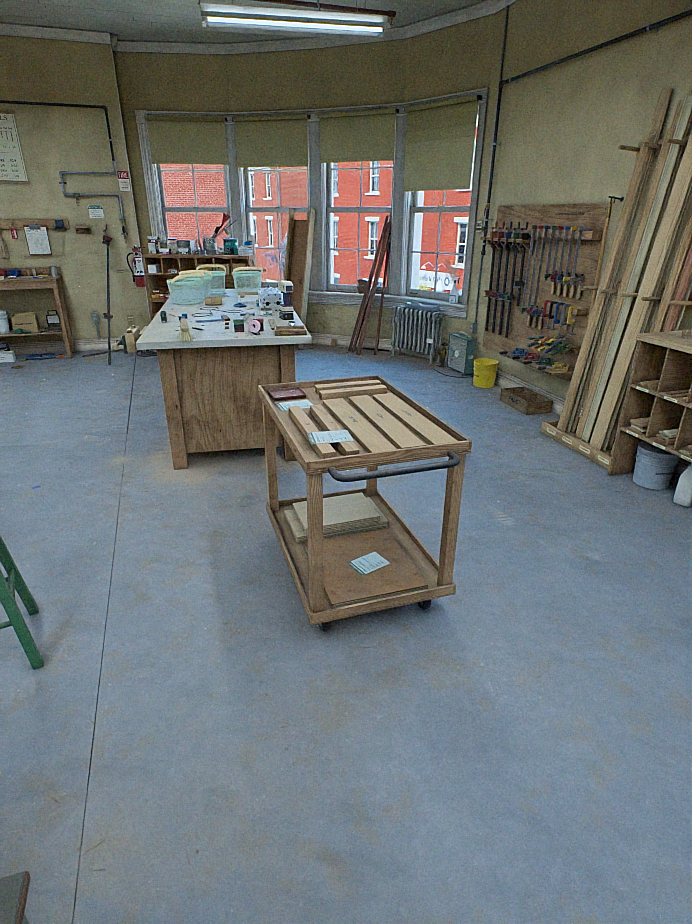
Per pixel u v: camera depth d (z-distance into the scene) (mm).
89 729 1746
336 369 5830
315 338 6944
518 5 4398
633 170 3557
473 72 4963
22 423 4303
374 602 2046
